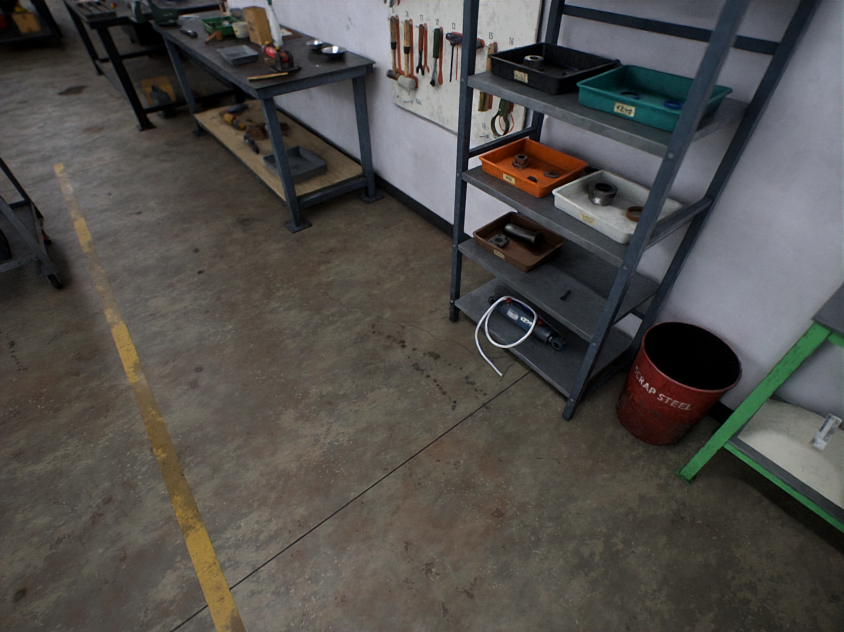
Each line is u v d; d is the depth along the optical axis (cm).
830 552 146.4
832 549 147.0
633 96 126.3
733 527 152.5
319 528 154.2
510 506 158.8
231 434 181.4
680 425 161.2
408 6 215.6
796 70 115.6
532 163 170.7
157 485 166.2
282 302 239.0
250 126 361.0
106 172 353.5
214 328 225.5
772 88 114.8
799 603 136.2
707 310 164.9
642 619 133.8
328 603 137.9
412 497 161.6
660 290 167.6
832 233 124.7
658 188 108.8
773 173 129.6
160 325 227.6
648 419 165.9
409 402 191.5
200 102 454.4
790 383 152.4
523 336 197.1
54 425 185.5
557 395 193.1
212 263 265.0
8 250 234.0
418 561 146.2
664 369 182.8
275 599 138.9
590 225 138.5
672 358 177.9
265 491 164.0
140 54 559.0
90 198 323.7
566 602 137.3
